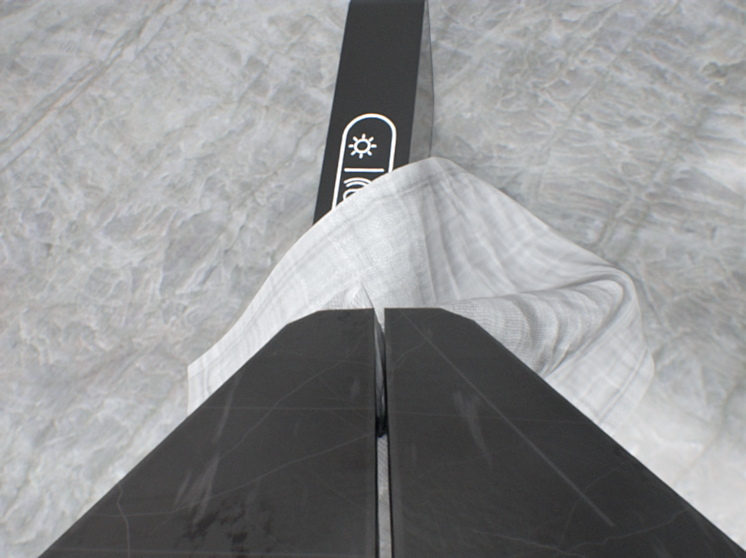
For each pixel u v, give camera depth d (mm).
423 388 71
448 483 56
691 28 253
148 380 237
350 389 72
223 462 60
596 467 57
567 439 61
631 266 218
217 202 265
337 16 295
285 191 260
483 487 55
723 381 197
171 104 293
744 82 239
